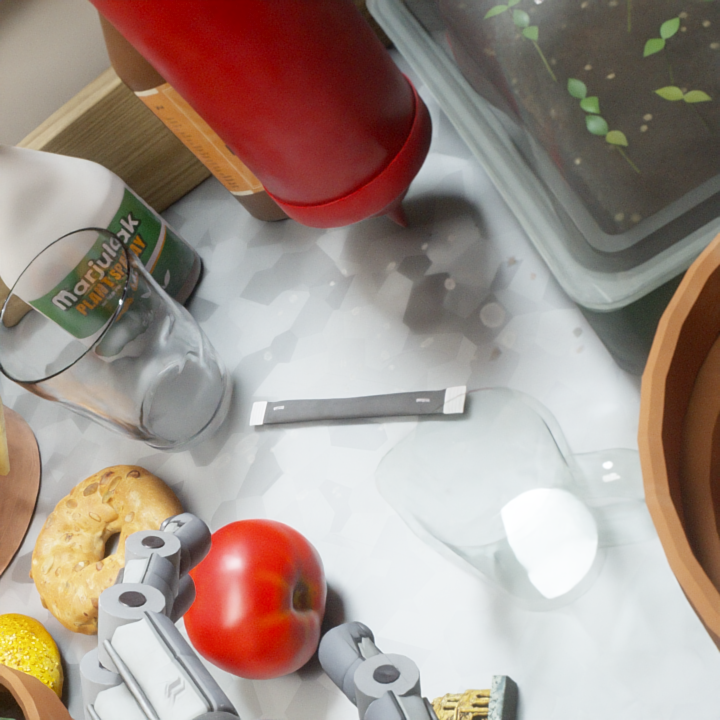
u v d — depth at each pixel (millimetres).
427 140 401
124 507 492
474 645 376
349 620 417
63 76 569
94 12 538
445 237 454
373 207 408
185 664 220
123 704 248
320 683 415
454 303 438
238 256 541
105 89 523
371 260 479
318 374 475
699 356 241
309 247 509
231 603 385
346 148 382
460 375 423
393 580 410
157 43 344
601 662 341
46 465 581
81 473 559
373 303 468
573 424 380
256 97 359
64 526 516
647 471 221
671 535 211
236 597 385
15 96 574
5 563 566
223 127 384
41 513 568
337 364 470
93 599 479
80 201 491
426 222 464
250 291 525
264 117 368
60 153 551
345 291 482
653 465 220
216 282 544
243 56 342
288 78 352
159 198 587
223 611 387
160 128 547
